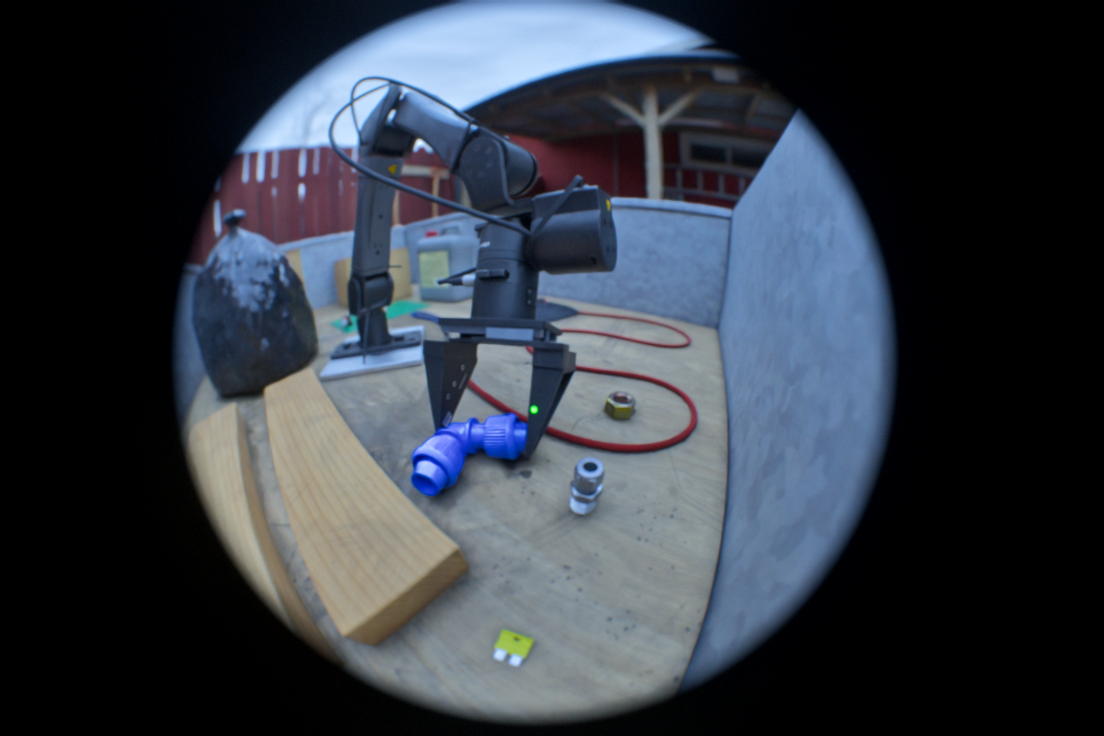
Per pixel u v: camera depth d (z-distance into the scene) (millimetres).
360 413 290
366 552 106
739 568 92
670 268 635
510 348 482
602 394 341
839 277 67
